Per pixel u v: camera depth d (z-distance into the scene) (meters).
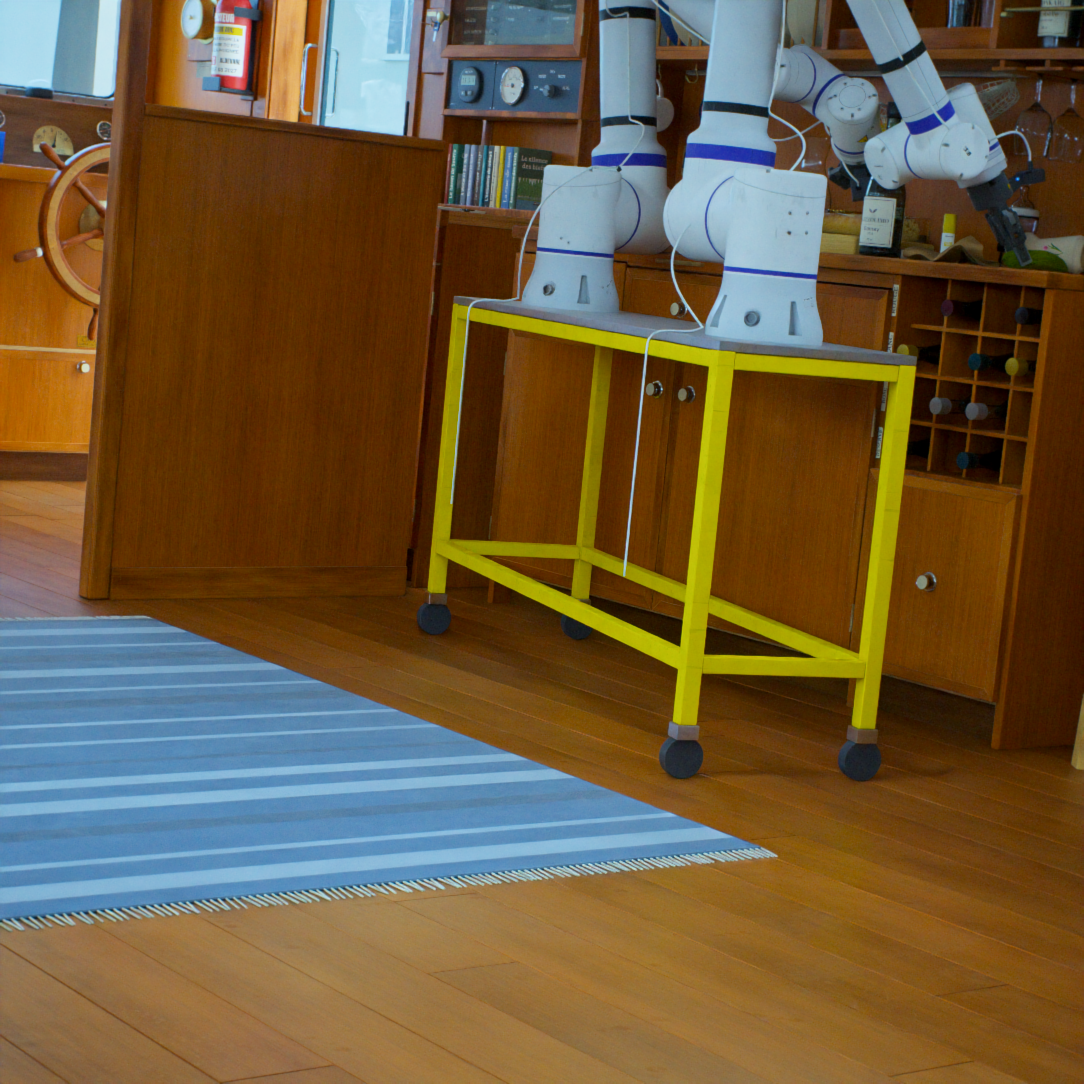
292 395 5.547
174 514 5.411
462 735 4.235
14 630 4.838
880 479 4.140
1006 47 4.863
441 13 6.431
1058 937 3.305
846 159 4.967
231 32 7.420
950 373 4.774
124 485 5.325
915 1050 2.764
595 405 5.335
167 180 5.275
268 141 5.410
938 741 4.621
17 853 3.212
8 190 7.190
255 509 5.534
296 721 4.220
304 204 5.489
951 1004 2.952
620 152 5.136
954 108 4.484
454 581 6.024
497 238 5.944
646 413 5.352
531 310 4.780
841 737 4.568
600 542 5.476
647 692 4.841
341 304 5.588
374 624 5.353
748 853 3.590
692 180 4.332
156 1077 2.450
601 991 2.870
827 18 5.212
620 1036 2.712
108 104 7.916
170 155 5.271
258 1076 2.479
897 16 4.258
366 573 5.733
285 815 3.550
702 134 4.319
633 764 4.152
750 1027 2.789
